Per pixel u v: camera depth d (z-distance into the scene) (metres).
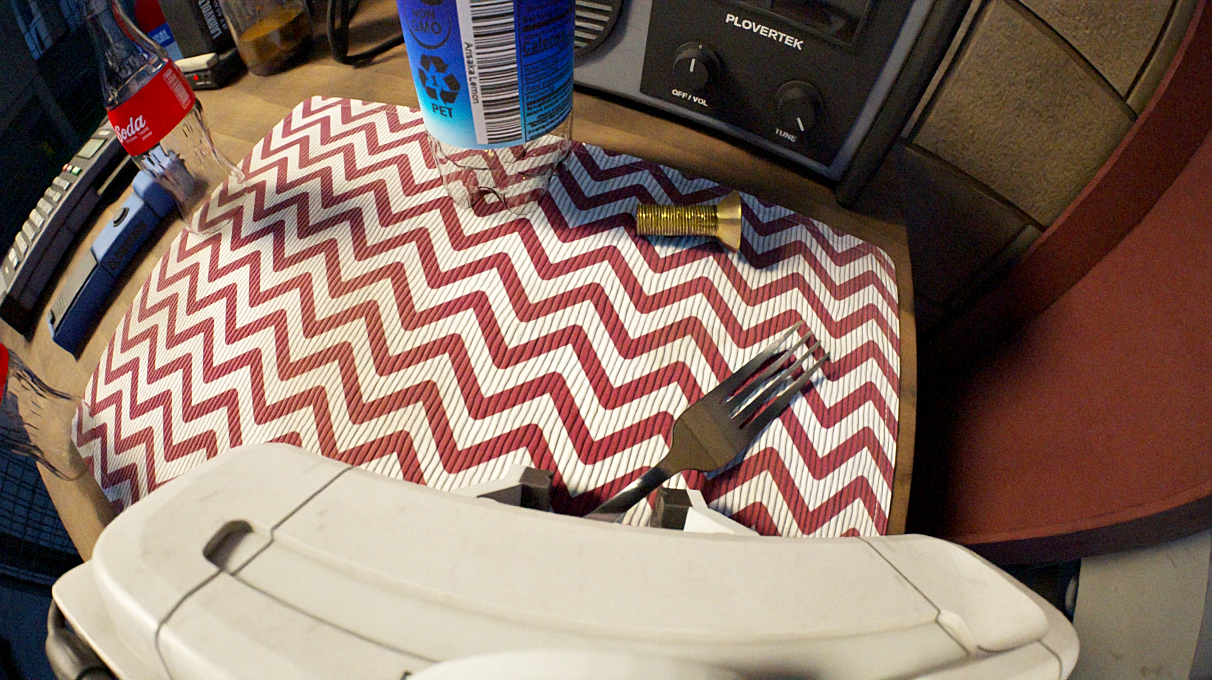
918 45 0.141
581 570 0.075
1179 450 0.116
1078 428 0.282
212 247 0.203
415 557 0.069
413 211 0.216
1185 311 0.135
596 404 0.171
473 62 0.135
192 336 0.174
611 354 0.182
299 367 0.171
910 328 0.199
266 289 0.190
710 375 0.179
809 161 0.231
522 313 0.189
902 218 0.240
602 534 0.089
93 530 0.115
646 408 0.171
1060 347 0.347
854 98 0.185
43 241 0.168
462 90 0.145
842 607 0.064
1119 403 0.223
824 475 0.159
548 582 0.070
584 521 0.095
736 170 0.246
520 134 0.169
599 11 0.212
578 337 0.185
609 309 0.192
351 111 0.263
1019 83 0.239
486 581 0.067
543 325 0.187
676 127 0.263
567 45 0.151
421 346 0.180
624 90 0.252
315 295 0.189
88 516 0.118
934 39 0.131
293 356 0.174
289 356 0.173
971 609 0.055
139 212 0.192
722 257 0.209
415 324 0.185
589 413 0.170
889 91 0.171
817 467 0.161
